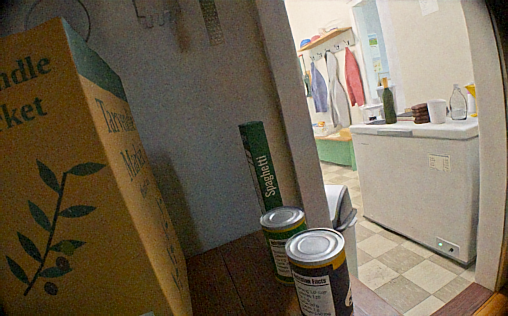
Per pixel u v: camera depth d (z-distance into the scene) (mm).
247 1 555
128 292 257
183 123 563
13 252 218
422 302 1252
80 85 213
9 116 201
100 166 230
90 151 225
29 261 223
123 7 488
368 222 2158
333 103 3750
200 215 610
